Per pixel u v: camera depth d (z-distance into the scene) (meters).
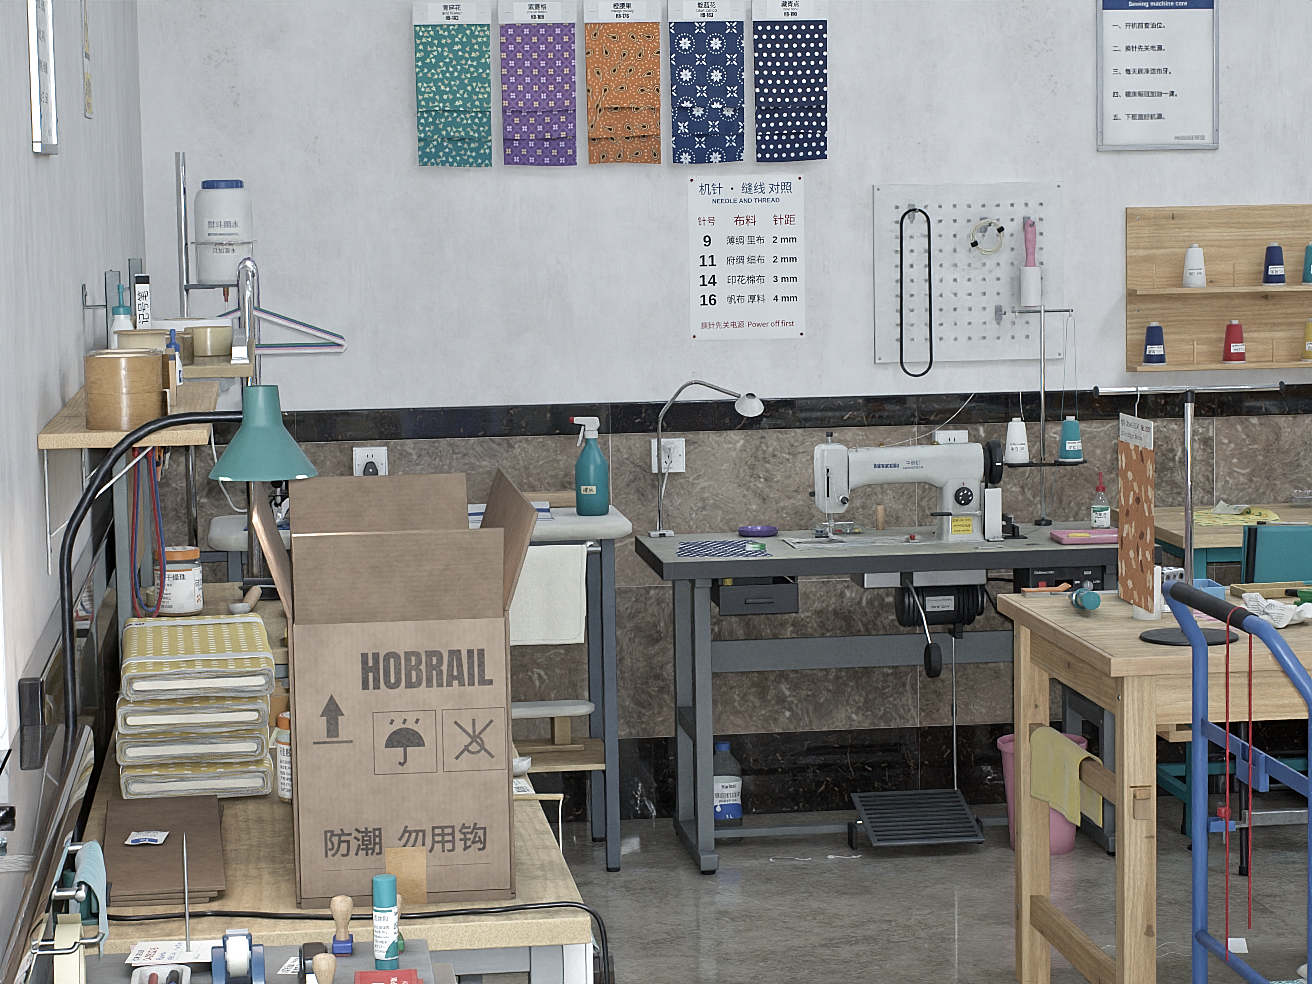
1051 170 7.880
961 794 7.629
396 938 3.328
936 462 7.419
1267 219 7.951
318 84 7.623
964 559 7.212
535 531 7.150
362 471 7.673
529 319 7.749
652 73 7.688
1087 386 7.950
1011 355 7.900
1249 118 7.931
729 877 7.221
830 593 7.899
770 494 7.853
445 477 4.217
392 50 7.637
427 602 3.583
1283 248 7.964
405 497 4.201
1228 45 7.905
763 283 7.814
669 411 7.788
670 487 7.818
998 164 7.860
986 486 7.455
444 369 7.735
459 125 7.643
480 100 7.640
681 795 7.622
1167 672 5.379
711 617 7.866
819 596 7.897
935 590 7.504
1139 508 5.511
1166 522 7.578
